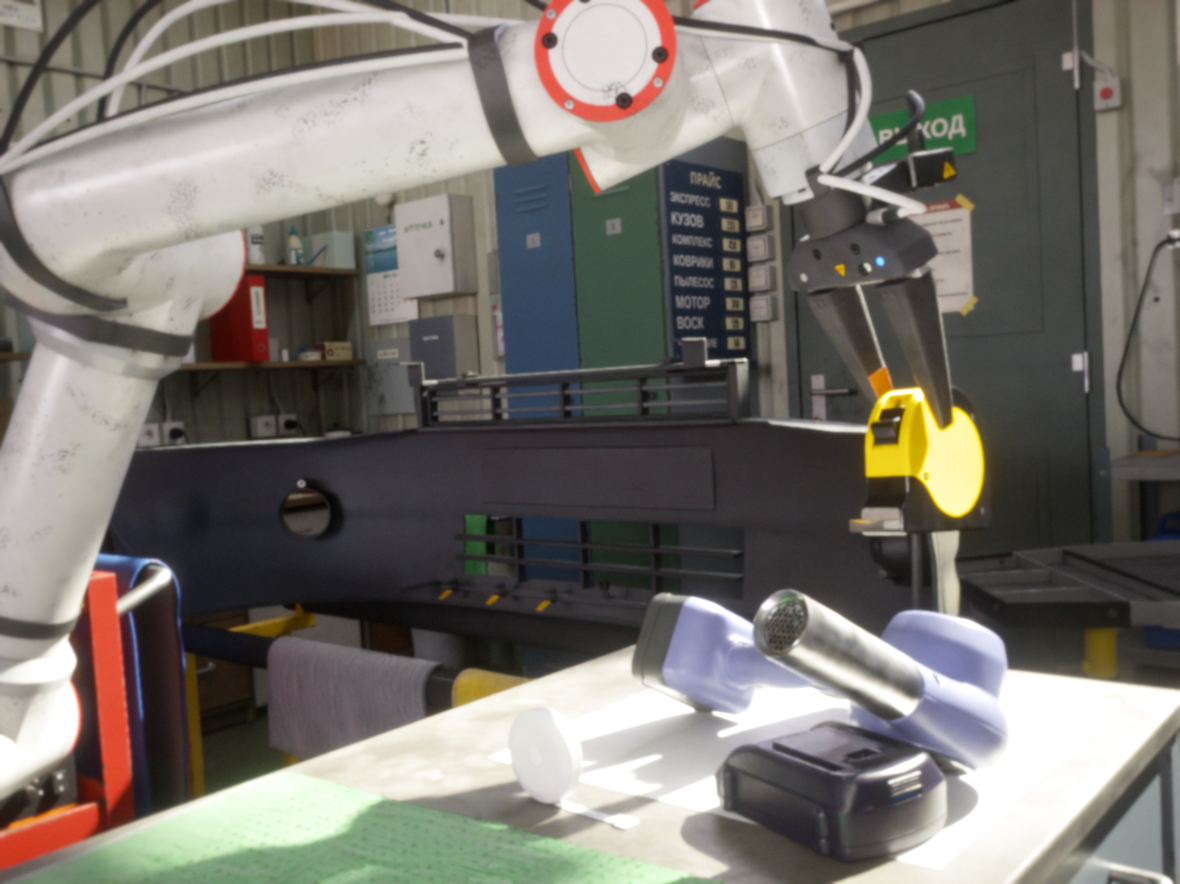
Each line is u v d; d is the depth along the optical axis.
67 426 0.825
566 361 3.265
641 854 0.565
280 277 4.485
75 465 0.834
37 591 0.848
